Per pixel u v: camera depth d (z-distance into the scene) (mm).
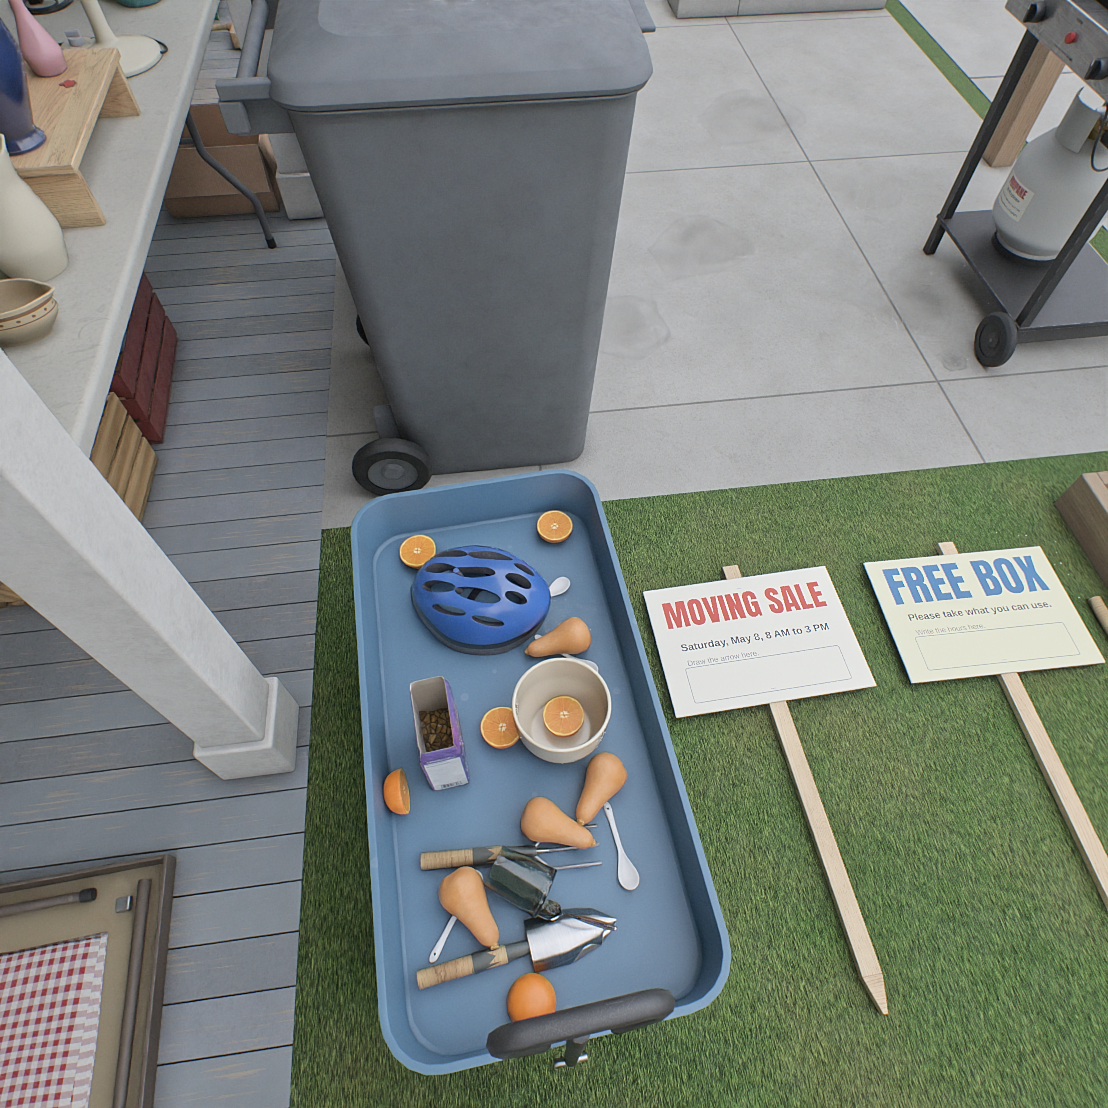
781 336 2312
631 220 2645
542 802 1150
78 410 1105
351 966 1353
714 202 2713
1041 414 2137
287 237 2570
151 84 1654
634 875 1155
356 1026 1302
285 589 1791
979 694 1658
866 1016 1318
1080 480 1865
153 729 1595
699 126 3010
